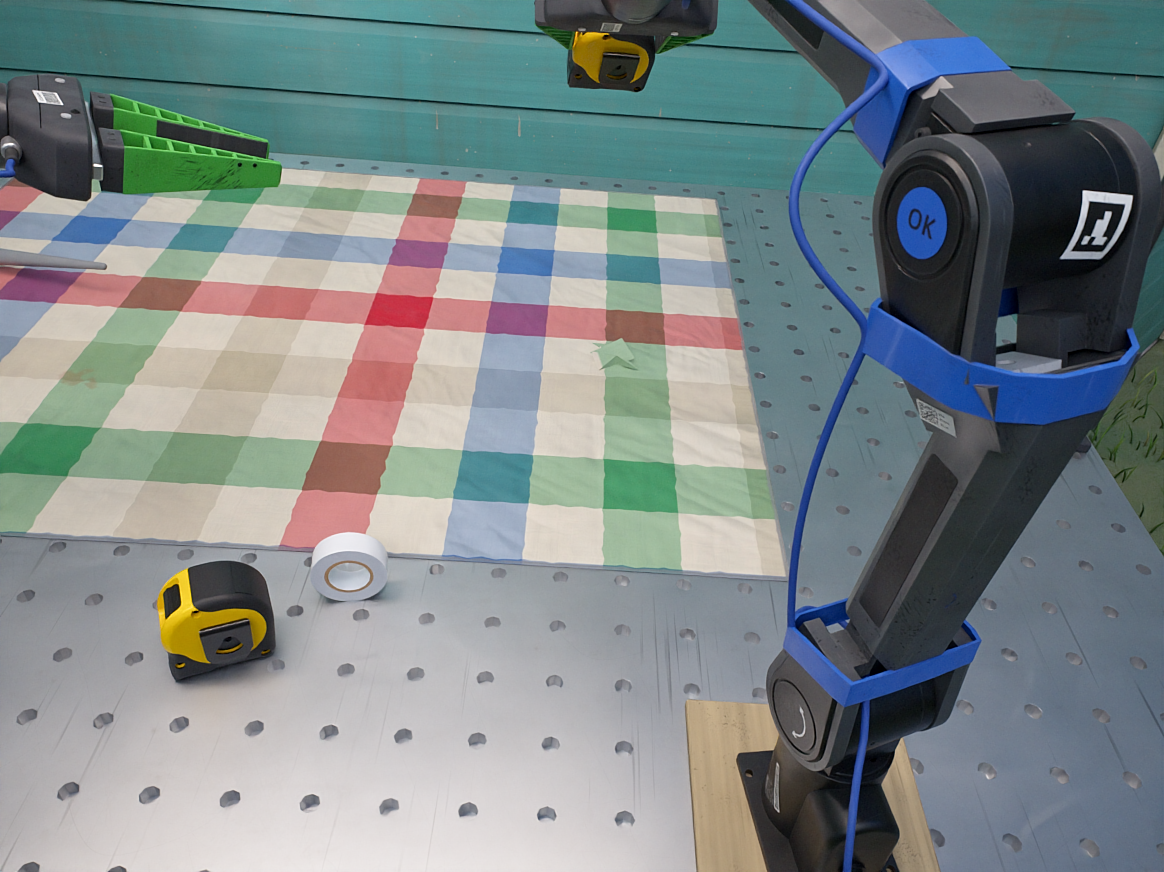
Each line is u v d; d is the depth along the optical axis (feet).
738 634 2.333
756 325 3.483
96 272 3.456
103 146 1.862
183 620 2.001
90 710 2.051
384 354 3.172
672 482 2.759
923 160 1.090
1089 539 2.692
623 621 2.341
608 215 4.113
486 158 5.187
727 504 2.700
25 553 2.386
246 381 3.003
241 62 4.876
